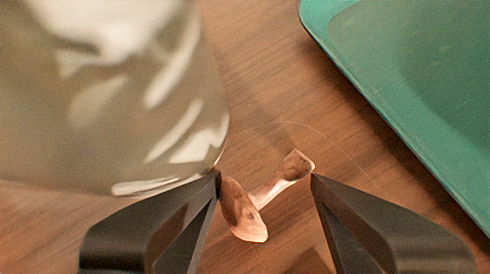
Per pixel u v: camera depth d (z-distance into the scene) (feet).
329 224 0.376
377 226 0.247
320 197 0.410
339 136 0.513
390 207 0.290
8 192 0.574
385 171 0.481
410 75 0.520
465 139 0.467
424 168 0.473
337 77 0.554
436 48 0.530
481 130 0.468
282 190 0.495
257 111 0.555
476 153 0.457
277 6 0.637
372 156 0.492
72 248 0.515
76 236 0.521
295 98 0.552
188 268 0.336
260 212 0.488
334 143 0.510
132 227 0.247
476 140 0.464
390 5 0.578
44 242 0.526
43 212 0.548
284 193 0.493
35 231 0.537
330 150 0.507
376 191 0.472
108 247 0.232
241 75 0.588
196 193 0.350
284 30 0.612
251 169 0.516
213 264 0.470
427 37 0.541
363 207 0.293
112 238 0.236
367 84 0.524
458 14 0.548
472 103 0.485
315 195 0.438
